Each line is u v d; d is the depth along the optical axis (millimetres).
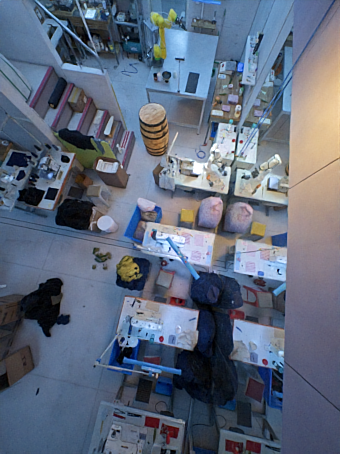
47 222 3359
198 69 3176
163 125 3007
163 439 1956
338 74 949
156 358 2400
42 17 3671
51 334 2876
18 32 2255
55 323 2918
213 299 2029
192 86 3068
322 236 850
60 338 2862
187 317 2275
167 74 3032
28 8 2020
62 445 2518
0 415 2598
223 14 3592
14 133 2687
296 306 930
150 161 3724
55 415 2605
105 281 3096
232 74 3188
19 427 2565
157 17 2527
